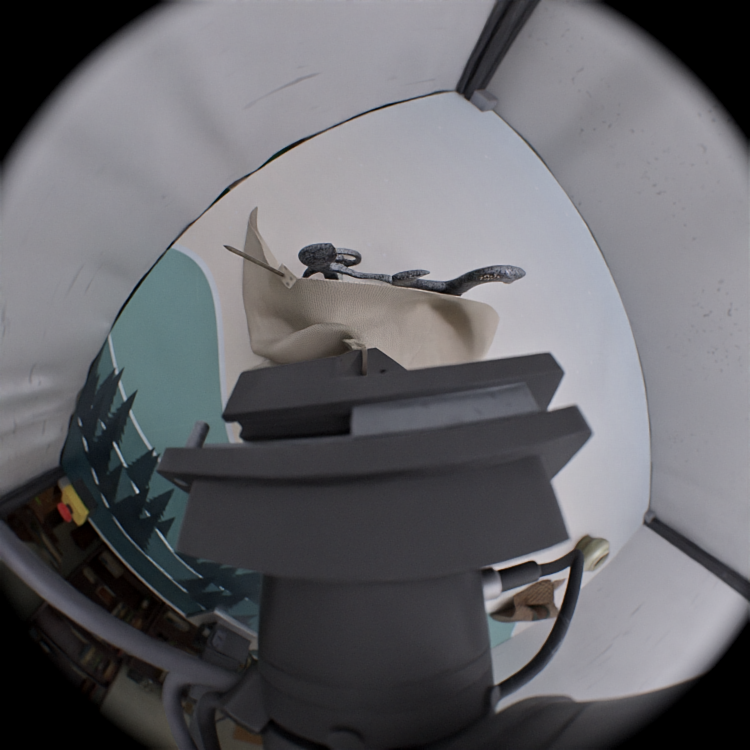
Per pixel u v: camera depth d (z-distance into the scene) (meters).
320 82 0.124
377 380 0.055
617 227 0.201
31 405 0.107
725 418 0.125
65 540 0.706
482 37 0.083
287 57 0.079
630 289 0.240
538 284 0.252
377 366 0.098
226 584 0.278
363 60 0.111
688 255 0.117
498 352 0.259
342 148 0.208
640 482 0.342
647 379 0.290
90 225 0.088
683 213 0.094
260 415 0.055
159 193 0.132
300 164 0.207
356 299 0.165
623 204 0.167
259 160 0.192
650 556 0.292
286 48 0.068
